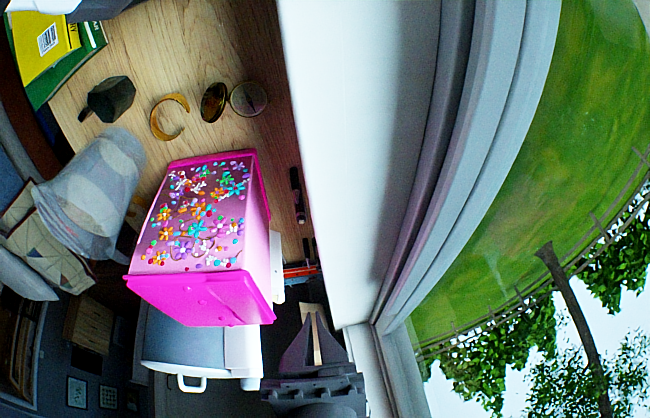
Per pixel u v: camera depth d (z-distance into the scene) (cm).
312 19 8.3
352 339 48.5
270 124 27.2
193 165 26.8
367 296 36.2
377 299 38.7
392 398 36.5
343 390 13.6
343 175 16.0
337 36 9.1
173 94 20.4
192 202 22.0
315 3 7.7
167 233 19.2
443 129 12.5
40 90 9.3
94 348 170.7
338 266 25.9
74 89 14.3
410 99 12.3
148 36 14.8
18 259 31.0
